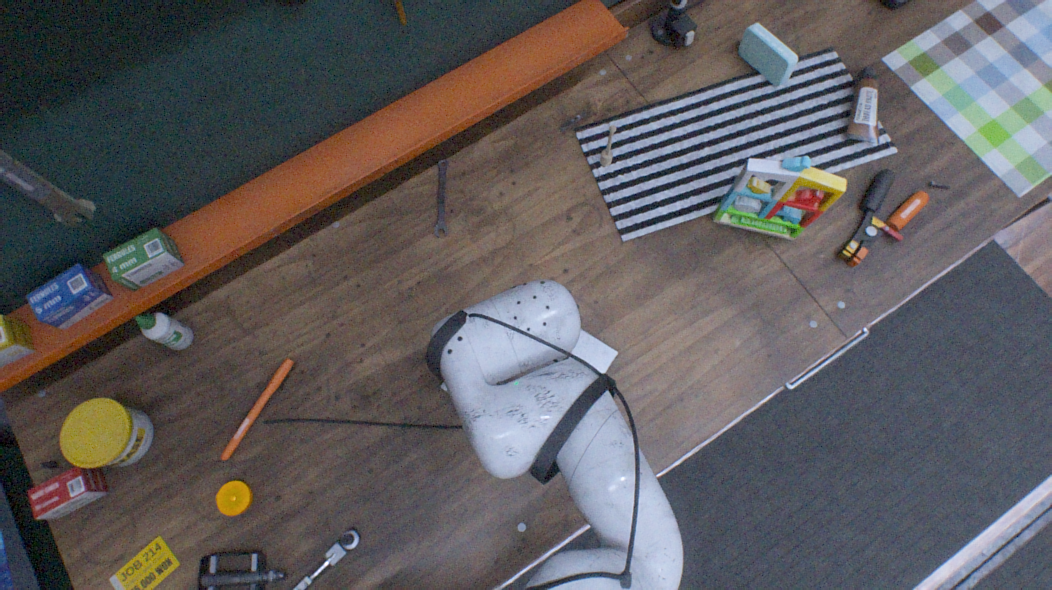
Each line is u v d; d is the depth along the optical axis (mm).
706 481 1798
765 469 1806
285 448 968
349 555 918
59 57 632
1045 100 1142
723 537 1750
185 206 918
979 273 1983
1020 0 1214
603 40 1009
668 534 598
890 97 1150
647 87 1165
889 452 1816
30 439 978
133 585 908
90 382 1005
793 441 1830
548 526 927
